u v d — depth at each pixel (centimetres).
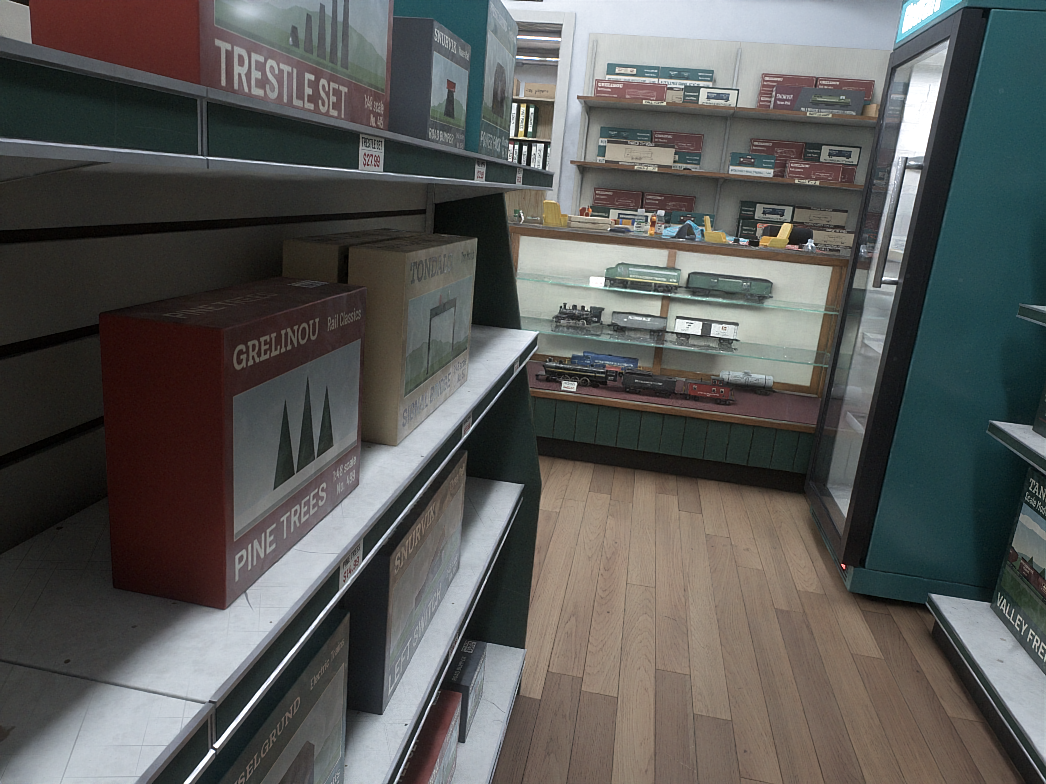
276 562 54.3
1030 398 202.5
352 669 85.8
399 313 75.9
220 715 40.8
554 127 480.6
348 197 106.1
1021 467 207.1
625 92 447.2
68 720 37.6
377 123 63.0
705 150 468.4
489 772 130.9
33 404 54.9
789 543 260.2
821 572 241.4
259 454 49.5
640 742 159.0
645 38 459.5
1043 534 182.7
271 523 52.6
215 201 74.2
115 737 36.8
